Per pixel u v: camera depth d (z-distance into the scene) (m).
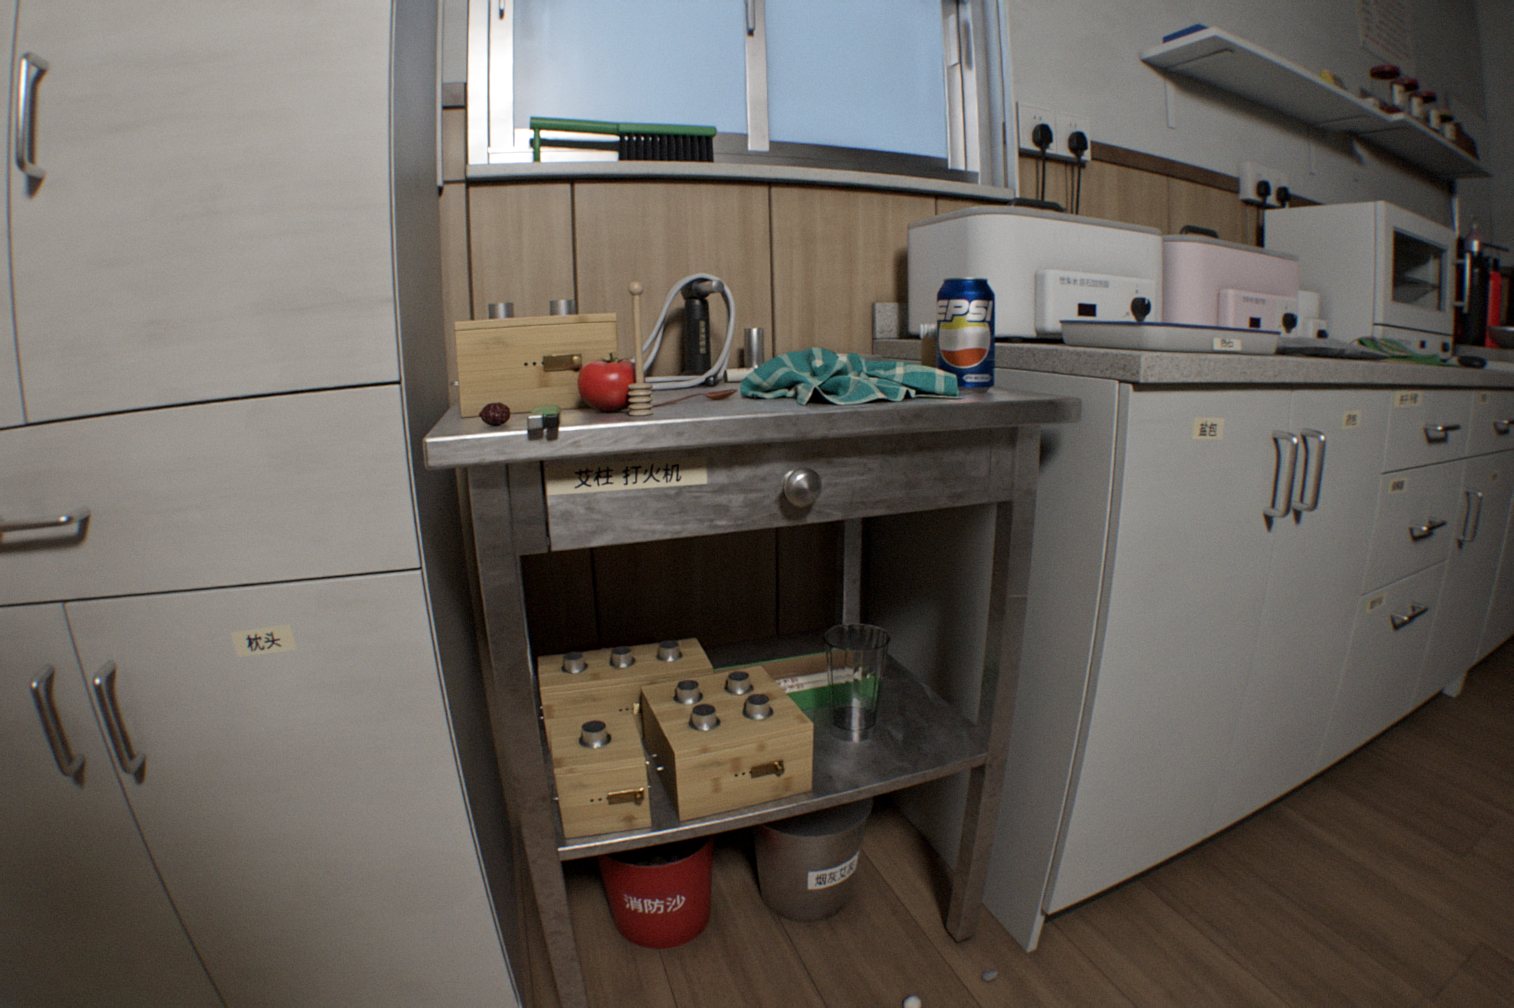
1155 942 0.815
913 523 1.088
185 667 0.537
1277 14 1.309
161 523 0.509
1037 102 1.162
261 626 0.553
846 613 1.171
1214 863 0.943
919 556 1.079
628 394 0.590
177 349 0.487
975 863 0.837
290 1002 0.629
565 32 0.959
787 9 1.078
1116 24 1.178
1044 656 0.810
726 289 0.947
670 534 0.628
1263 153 1.366
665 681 0.860
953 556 0.989
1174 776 0.820
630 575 1.122
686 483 0.622
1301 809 1.021
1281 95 1.250
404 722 0.609
